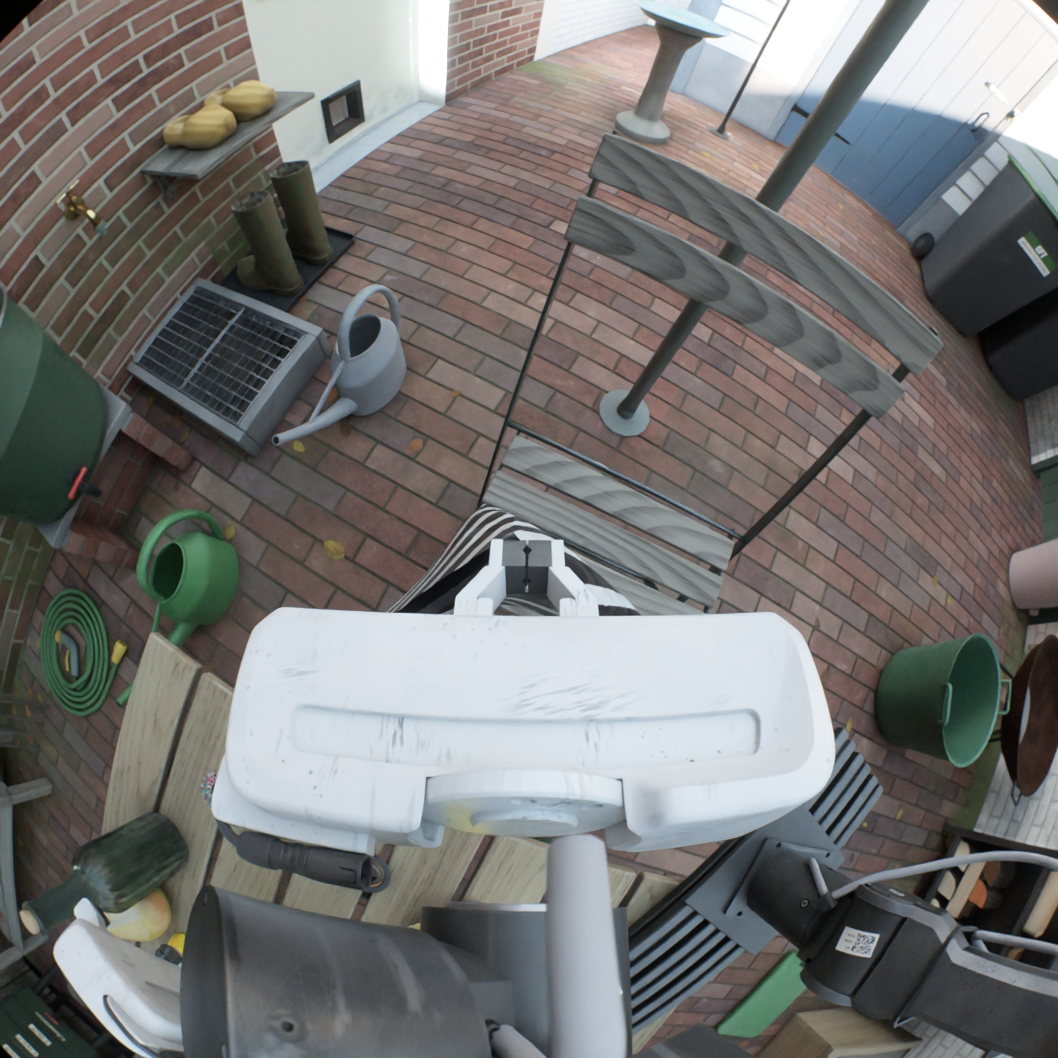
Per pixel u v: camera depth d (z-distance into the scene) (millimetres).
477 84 1433
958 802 1106
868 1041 592
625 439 1157
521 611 556
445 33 1003
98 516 819
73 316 631
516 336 1174
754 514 1175
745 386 1250
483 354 1156
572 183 1342
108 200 522
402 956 59
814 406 1281
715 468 1179
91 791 762
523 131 1392
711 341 1265
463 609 163
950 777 1120
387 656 139
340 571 1002
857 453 1281
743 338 1289
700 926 287
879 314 324
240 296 981
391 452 1070
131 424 718
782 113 1480
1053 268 827
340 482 1040
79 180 400
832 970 160
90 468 626
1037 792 865
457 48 1125
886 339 338
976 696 951
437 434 1093
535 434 604
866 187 1597
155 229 725
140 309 846
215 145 558
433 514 1056
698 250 354
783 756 112
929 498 1306
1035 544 1430
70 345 668
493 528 278
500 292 1198
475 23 1048
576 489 595
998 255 1051
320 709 127
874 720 1113
